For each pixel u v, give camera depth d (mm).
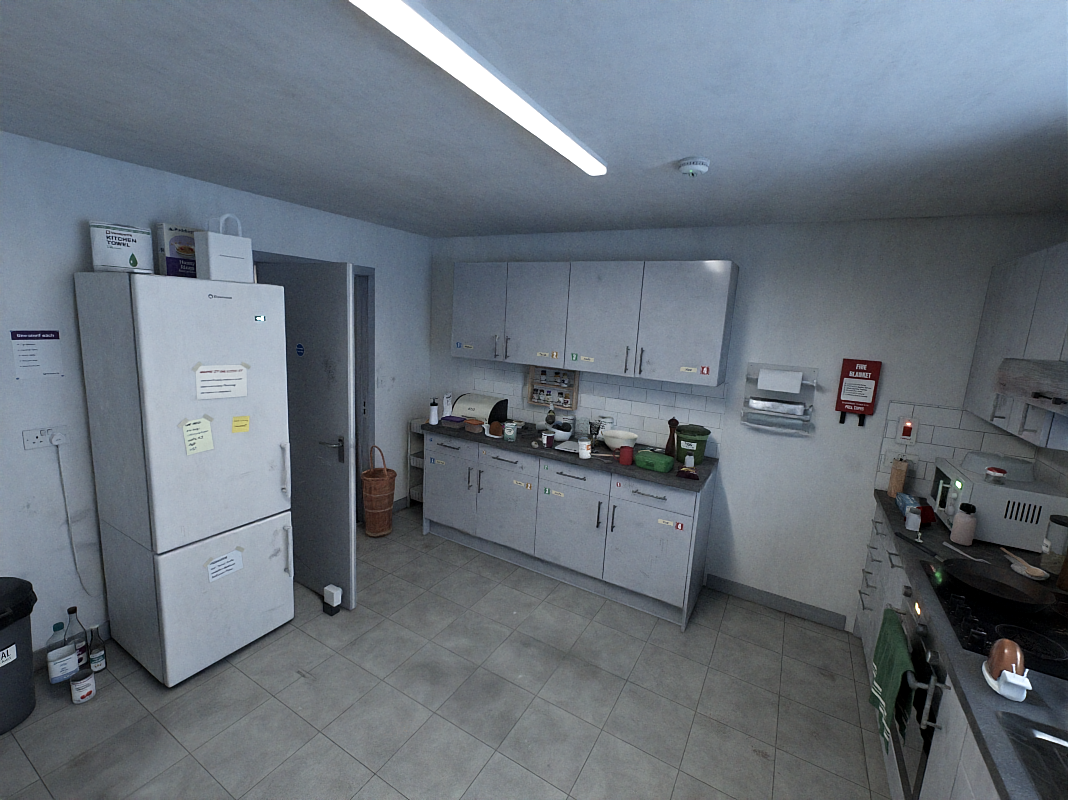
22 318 1996
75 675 2035
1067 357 1522
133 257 2134
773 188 2062
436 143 1742
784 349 2796
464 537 3550
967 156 1578
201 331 1991
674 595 2694
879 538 2435
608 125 1492
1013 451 2333
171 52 1195
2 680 1825
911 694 1503
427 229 3636
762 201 2284
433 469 3543
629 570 2819
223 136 1797
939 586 1625
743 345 2906
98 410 2107
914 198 2092
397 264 3751
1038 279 1796
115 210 2213
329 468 2658
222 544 2182
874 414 2609
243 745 1866
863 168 1749
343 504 2631
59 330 2100
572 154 1642
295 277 2617
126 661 2256
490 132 1605
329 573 2773
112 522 2176
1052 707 1119
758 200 2270
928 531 2094
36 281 2018
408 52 1132
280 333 2292
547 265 3160
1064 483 2032
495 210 2824
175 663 2072
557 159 1843
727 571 3112
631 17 954
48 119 1722
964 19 903
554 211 2761
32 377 2044
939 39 968
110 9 1027
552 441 3054
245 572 2295
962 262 2354
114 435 2047
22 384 2021
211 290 2004
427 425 3487
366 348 3592
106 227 2044
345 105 1454
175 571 2024
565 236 3425
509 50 1099
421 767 1817
